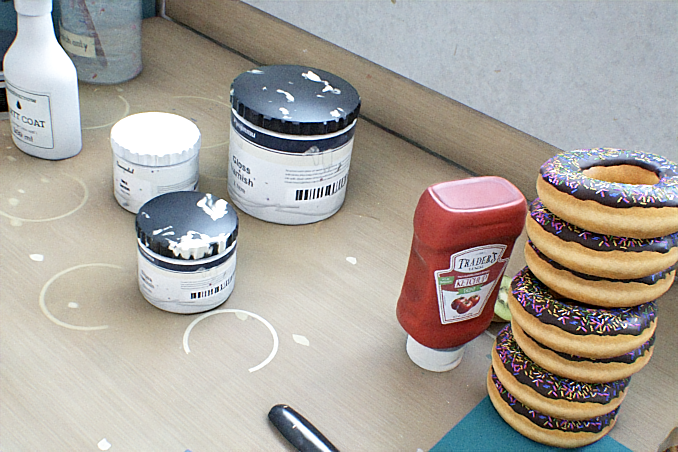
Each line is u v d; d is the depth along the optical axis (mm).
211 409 614
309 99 789
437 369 674
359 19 996
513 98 895
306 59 1060
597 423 611
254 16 1094
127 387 622
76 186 830
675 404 680
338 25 1023
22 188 816
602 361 568
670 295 804
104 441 578
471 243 592
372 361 677
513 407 616
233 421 608
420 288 625
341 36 1026
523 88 882
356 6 992
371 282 763
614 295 539
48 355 638
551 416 595
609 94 820
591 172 549
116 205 812
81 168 858
